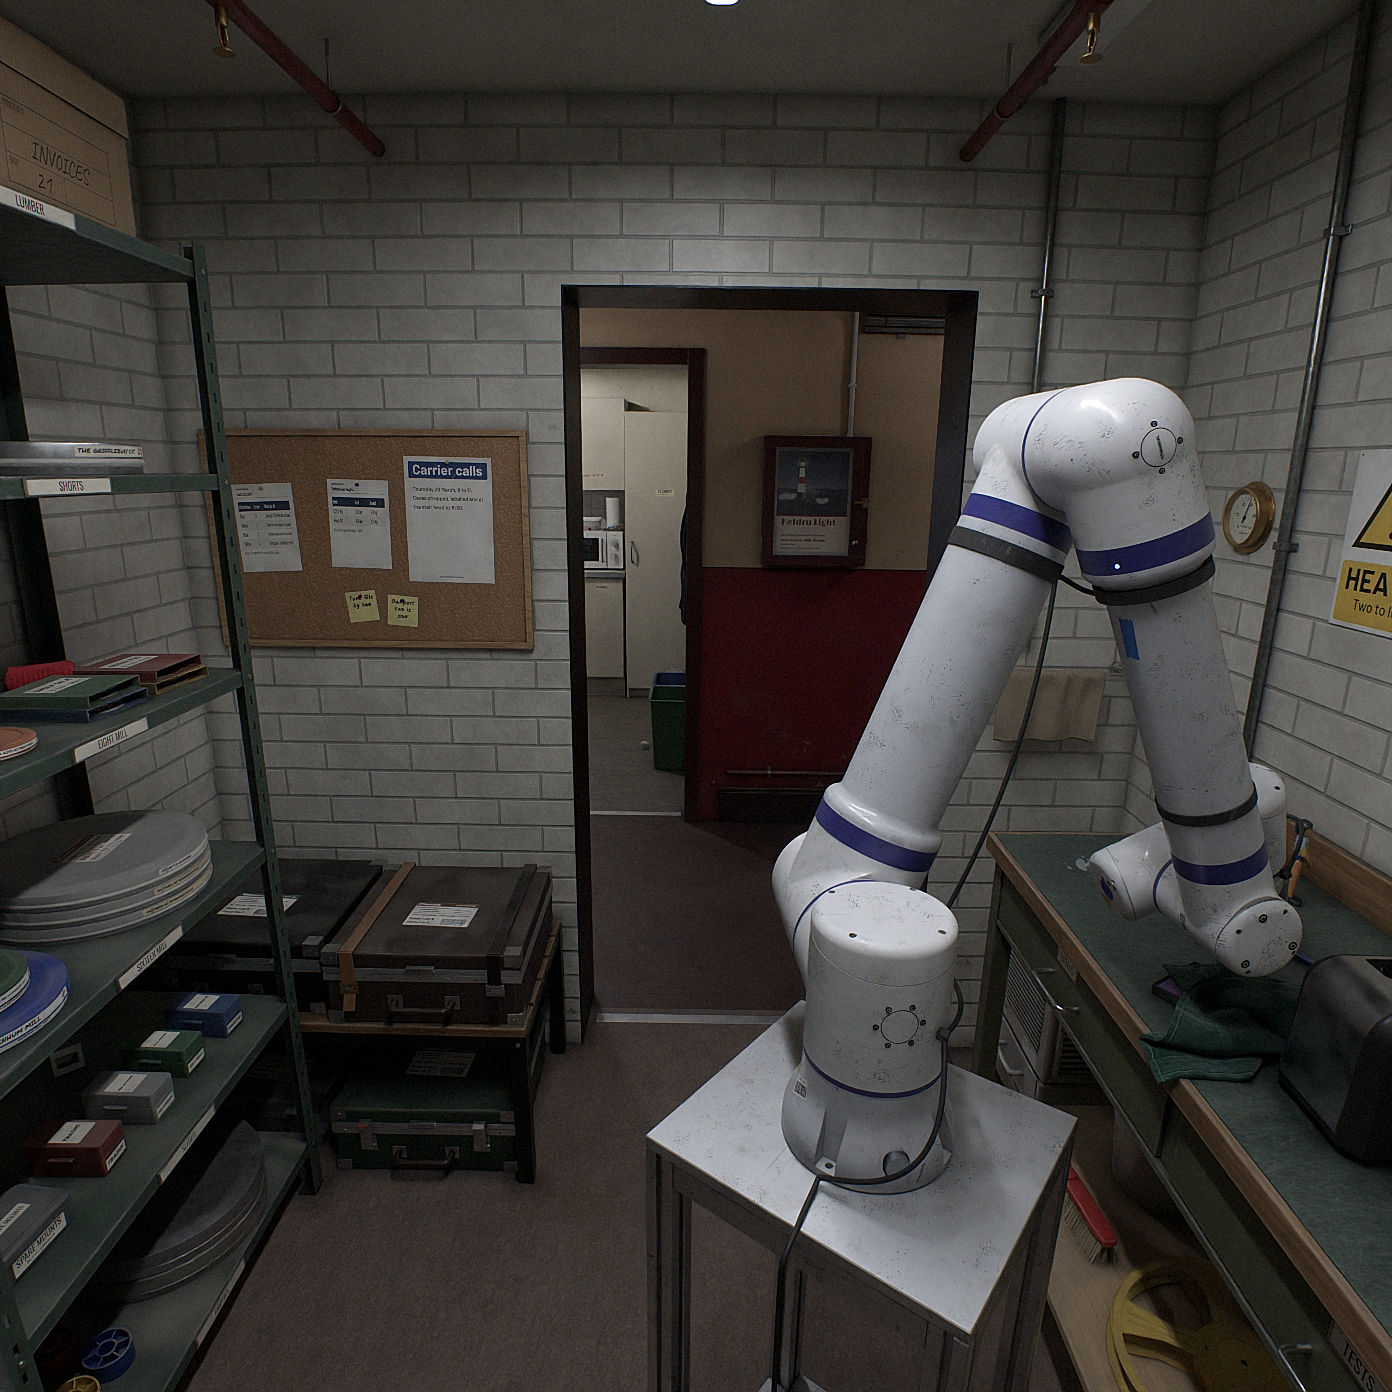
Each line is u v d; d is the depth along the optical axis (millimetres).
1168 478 785
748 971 2809
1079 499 830
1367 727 1396
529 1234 1815
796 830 3930
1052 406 868
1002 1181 913
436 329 1944
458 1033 1842
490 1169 1980
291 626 2115
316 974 1851
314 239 1894
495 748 2208
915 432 3566
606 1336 1595
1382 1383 676
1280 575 1599
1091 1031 1283
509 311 1933
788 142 1838
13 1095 1488
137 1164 1348
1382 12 1343
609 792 4367
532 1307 1650
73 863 1404
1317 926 1345
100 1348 1372
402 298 1926
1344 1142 868
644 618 6028
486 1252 1769
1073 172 1847
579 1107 2191
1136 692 903
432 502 2034
